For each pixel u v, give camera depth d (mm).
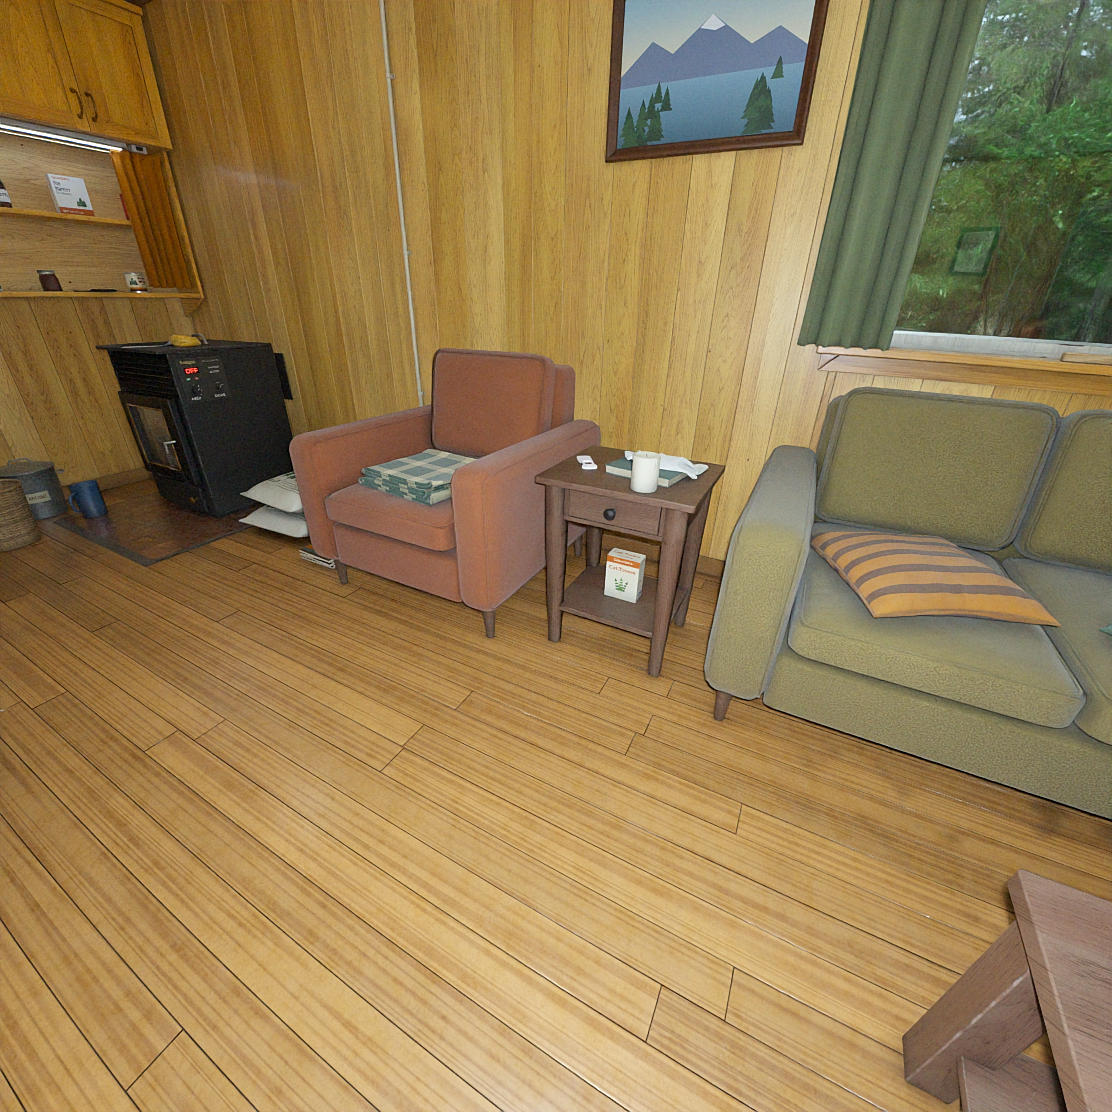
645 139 1513
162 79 2311
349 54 1836
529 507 1515
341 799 1067
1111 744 825
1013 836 1015
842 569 1107
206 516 2423
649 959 812
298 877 915
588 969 797
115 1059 671
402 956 807
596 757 1188
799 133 1325
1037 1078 578
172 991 748
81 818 1000
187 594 1794
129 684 1362
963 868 954
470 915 867
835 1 1197
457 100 1727
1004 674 878
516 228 1823
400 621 1678
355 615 1703
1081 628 984
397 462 1697
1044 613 938
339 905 874
